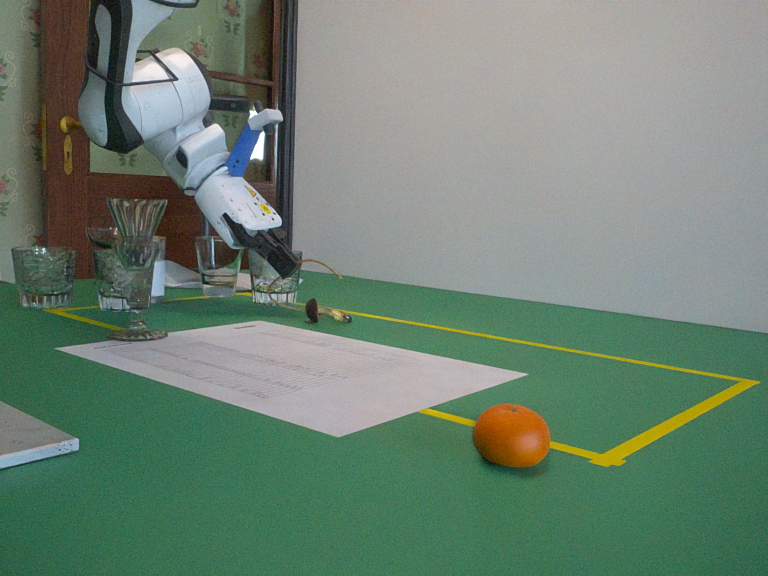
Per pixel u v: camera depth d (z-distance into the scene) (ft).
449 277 4.893
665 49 3.895
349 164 5.400
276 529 1.315
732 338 3.483
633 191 4.058
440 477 1.594
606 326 3.681
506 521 1.387
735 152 3.708
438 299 4.417
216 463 1.621
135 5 2.707
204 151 3.374
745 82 3.656
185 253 7.751
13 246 7.045
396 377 2.459
